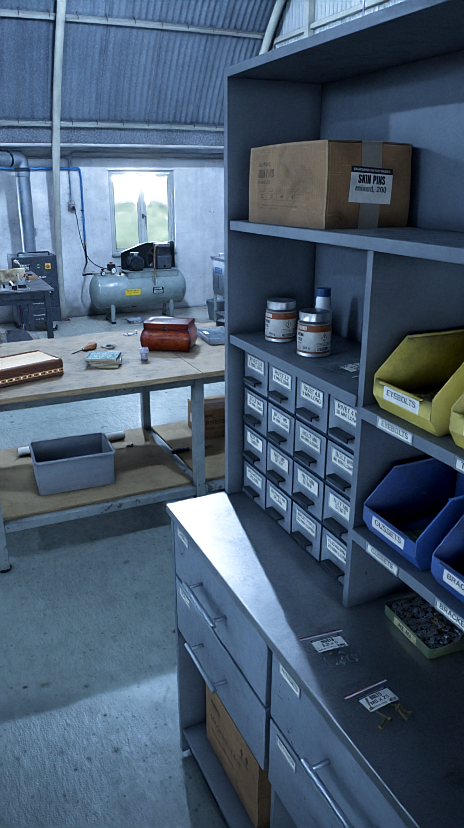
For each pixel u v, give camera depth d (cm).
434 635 114.9
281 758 124.3
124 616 263.9
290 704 116.7
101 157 808.5
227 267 152.8
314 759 110.6
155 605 270.9
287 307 147.7
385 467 118.7
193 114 781.4
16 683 227.2
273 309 148.6
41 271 748.1
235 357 161.2
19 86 681.6
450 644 112.2
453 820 82.6
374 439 115.4
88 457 312.7
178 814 178.6
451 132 114.1
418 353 110.2
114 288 801.5
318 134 151.7
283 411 146.3
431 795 86.3
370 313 106.3
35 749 199.8
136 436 384.5
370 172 118.3
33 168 777.2
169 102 757.9
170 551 311.2
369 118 134.4
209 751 185.8
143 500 313.3
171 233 887.9
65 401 281.2
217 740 181.1
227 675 146.7
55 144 727.2
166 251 828.4
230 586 133.6
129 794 184.8
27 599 274.4
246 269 154.9
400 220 125.1
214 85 762.6
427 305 110.9
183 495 322.0
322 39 104.8
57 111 701.2
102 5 641.8
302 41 110.2
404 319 109.7
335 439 127.6
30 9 622.3
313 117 149.8
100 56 687.6
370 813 95.2
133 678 230.1
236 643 138.2
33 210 798.0
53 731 206.8
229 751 172.2
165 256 828.1
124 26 670.0
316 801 112.2
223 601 141.9
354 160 116.4
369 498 116.2
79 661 238.3
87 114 731.8
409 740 95.4
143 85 731.9
